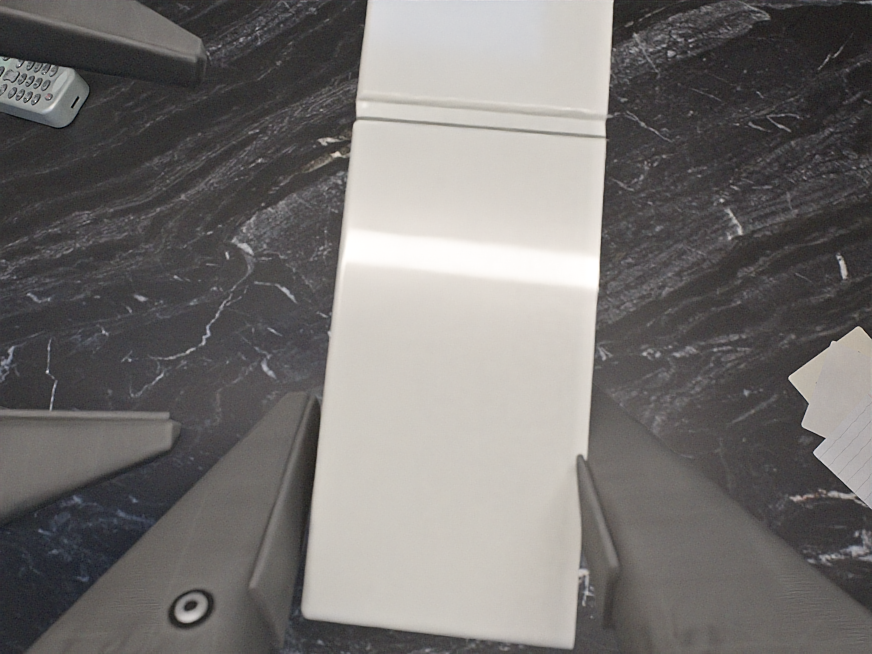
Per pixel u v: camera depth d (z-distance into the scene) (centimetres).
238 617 6.1
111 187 44.9
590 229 8.1
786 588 5.7
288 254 42.2
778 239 40.3
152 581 6.4
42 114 45.0
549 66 8.3
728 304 39.1
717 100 43.8
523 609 7.5
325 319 40.6
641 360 38.4
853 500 35.0
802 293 39.0
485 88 8.3
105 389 40.1
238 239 42.9
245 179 44.3
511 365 7.9
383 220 8.1
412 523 7.6
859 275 39.1
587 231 8.1
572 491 7.7
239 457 8.1
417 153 8.2
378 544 7.6
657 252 40.5
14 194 45.3
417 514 7.7
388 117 8.3
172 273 42.4
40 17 9.2
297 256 42.2
